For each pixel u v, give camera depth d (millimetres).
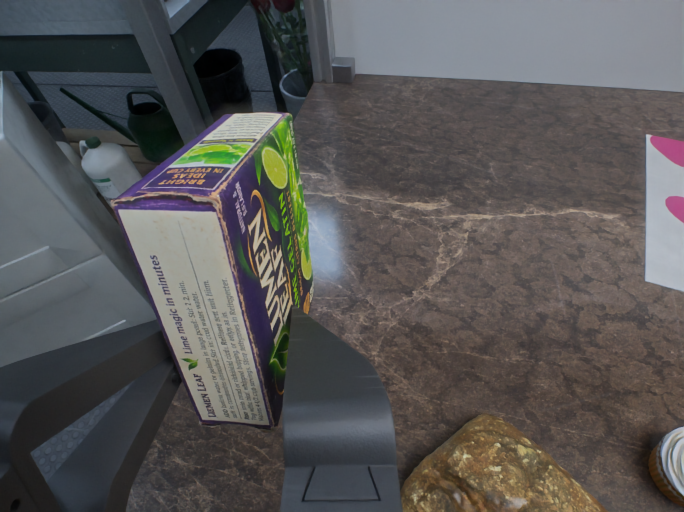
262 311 113
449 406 404
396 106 737
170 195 87
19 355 1161
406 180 613
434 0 681
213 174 94
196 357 115
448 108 722
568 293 473
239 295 99
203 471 383
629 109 684
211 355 113
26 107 1021
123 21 849
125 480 100
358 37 760
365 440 67
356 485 64
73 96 1595
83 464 98
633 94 711
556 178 592
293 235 144
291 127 142
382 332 460
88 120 2222
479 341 444
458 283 493
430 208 573
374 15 722
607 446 370
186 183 90
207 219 86
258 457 387
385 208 580
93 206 1210
